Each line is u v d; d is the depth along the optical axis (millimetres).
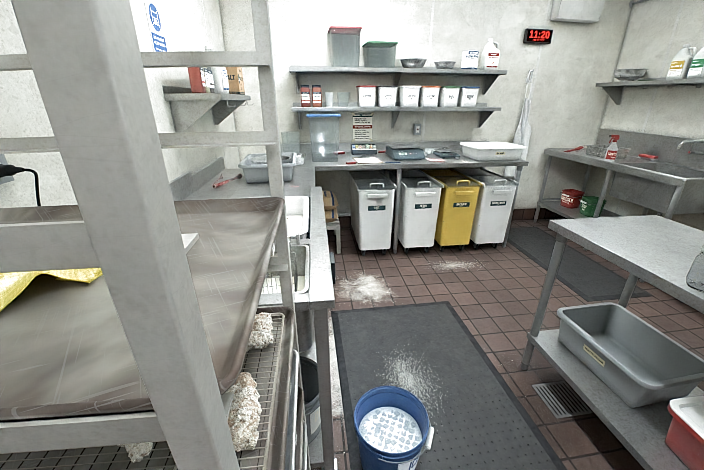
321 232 1270
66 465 387
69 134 104
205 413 163
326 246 1148
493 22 3085
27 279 330
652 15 2977
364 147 3244
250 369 563
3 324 288
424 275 2744
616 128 3450
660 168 2874
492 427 1441
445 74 3225
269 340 575
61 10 90
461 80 3269
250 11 2814
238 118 3157
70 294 336
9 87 786
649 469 1050
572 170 3834
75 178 109
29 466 402
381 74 3146
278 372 557
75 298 329
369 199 2780
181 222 539
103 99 101
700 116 2649
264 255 382
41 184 878
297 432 701
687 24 2688
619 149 2977
